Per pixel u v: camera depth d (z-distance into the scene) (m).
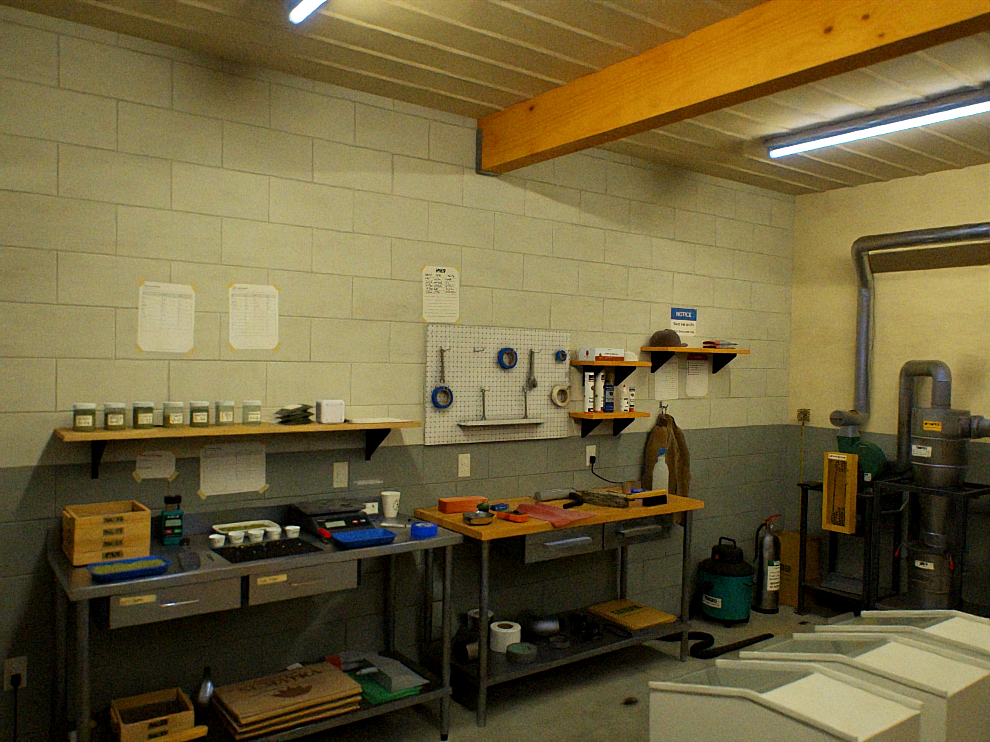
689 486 4.949
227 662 3.382
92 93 2.999
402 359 3.840
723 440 5.338
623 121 3.203
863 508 4.960
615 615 4.359
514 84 3.521
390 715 3.611
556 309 4.414
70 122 2.958
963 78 3.298
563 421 4.442
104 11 2.854
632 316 4.776
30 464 2.920
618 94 3.226
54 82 2.923
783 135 4.215
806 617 5.140
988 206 4.689
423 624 3.965
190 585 2.707
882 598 5.201
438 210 3.932
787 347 5.741
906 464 4.972
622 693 3.907
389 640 3.775
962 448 4.455
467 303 4.056
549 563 4.450
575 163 4.460
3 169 2.837
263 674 3.479
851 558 5.375
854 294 5.363
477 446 4.125
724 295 5.290
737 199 5.337
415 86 3.559
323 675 3.270
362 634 3.763
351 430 3.691
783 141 4.217
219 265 3.303
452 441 4.001
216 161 3.281
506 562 4.266
